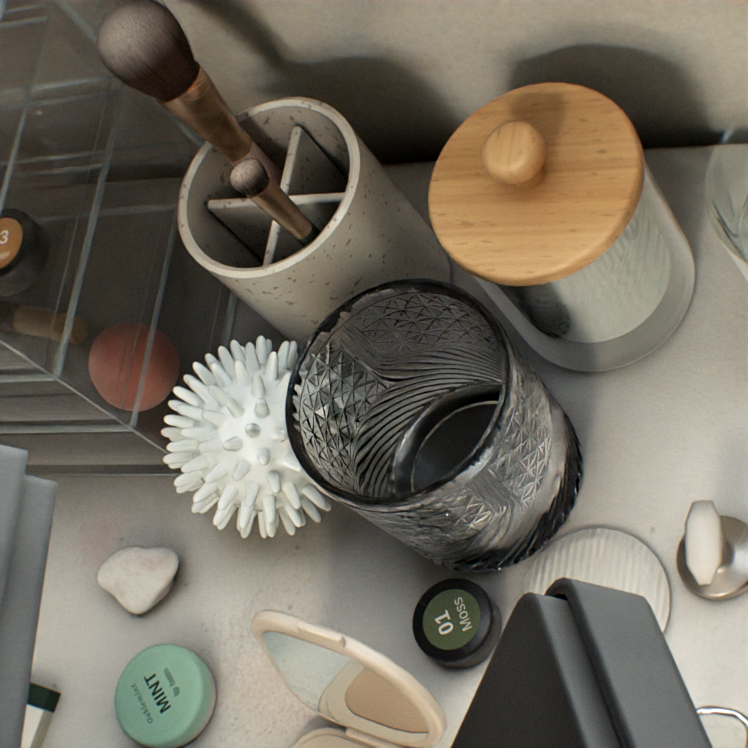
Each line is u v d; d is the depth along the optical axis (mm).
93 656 658
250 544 647
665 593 561
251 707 617
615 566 571
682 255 614
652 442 589
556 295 568
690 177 625
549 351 622
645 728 83
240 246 635
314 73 657
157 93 566
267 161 610
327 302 594
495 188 552
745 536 553
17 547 81
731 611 551
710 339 595
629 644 90
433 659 593
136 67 550
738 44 581
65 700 655
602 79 621
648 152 638
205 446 583
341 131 582
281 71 660
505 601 589
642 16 576
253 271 572
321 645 531
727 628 550
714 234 611
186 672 619
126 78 556
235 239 632
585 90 553
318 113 593
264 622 542
